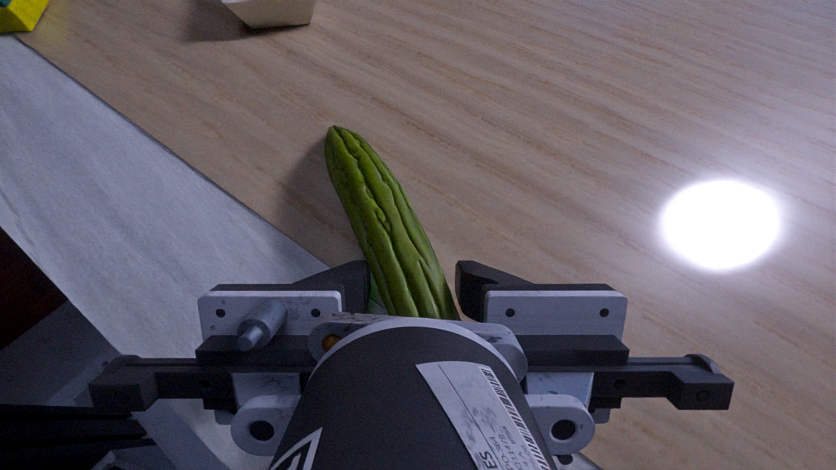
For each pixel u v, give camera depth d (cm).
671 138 26.1
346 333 8.5
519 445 5.0
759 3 36.8
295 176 23.1
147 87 27.0
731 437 16.2
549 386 9.1
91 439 31.8
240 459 15.3
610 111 27.4
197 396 9.8
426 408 5.1
